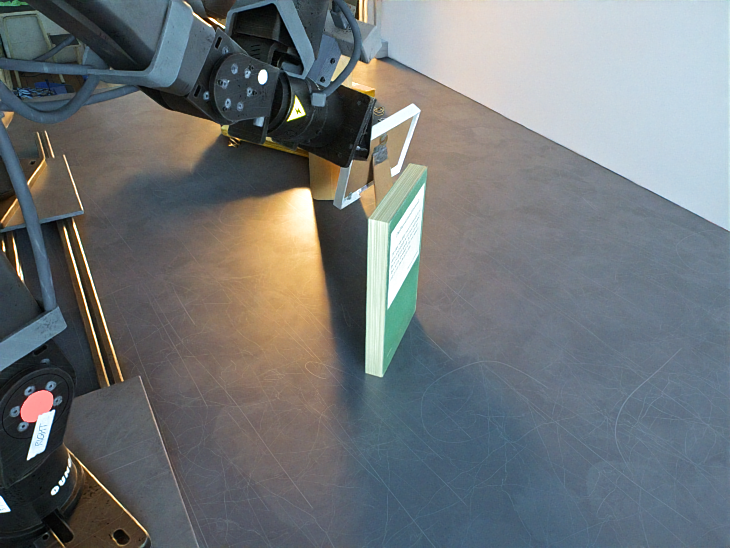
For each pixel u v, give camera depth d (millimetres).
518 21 1023
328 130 553
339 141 571
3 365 331
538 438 514
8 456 349
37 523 397
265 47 462
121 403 505
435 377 571
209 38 390
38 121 314
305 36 476
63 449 408
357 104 559
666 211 839
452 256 739
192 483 473
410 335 619
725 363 593
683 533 445
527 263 729
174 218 802
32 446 361
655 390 562
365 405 541
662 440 515
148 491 437
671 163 845
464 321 638
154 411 531
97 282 684
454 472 485
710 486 478
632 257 743
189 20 369
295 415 530
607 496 469
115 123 1064
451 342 611
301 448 502
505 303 665
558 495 469
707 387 566
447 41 1210
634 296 679
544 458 497
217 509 455
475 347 606
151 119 1082
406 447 504
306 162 948
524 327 632
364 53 521
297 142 549
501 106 1123
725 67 741
